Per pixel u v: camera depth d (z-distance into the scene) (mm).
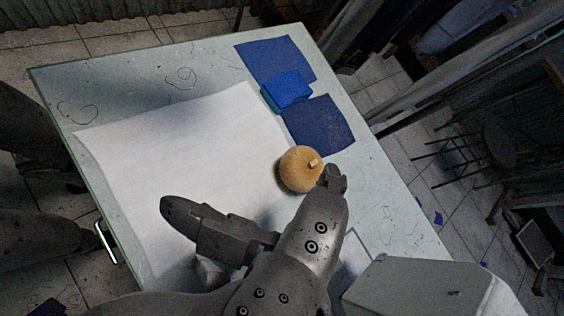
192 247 339
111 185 324
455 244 1663
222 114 425
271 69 505
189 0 1321
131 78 381
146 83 389
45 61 1008
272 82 460
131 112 365
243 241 149
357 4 529
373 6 633
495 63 1494
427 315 218
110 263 882
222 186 384
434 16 576
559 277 1837
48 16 1020
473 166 2070
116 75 374
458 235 1705
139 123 364
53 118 322
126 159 341
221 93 438
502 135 1440
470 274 234
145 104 377
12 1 910
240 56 483
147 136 363
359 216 475
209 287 178
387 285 286
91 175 319
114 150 339
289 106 492
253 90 469
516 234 1871
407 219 525
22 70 964
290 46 550
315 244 139
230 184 390
